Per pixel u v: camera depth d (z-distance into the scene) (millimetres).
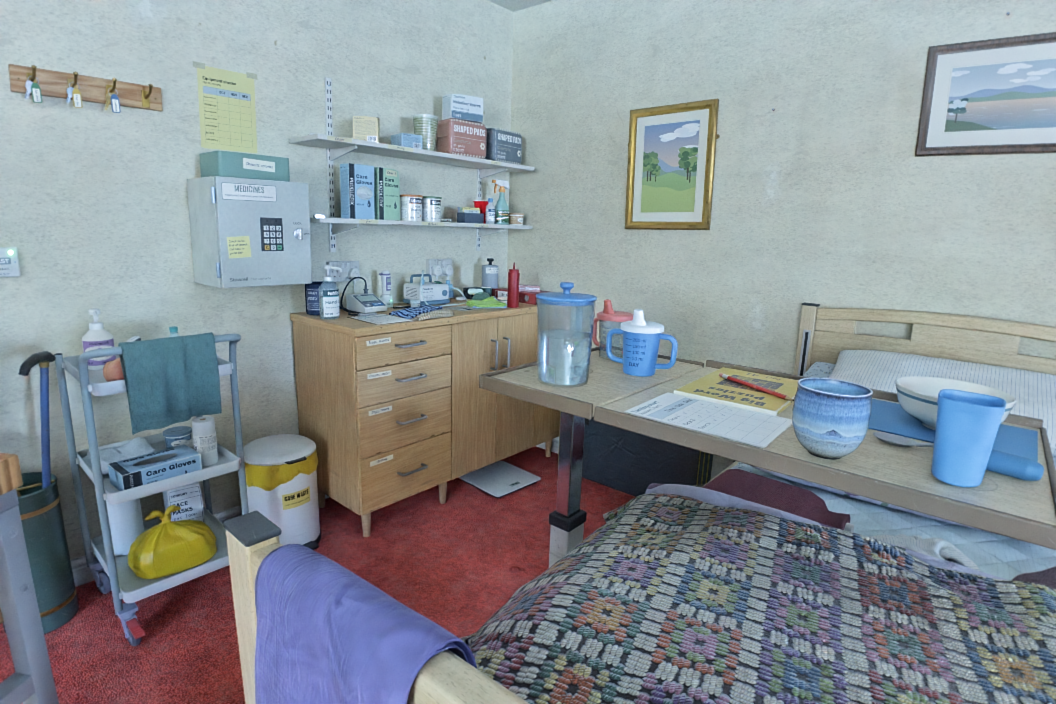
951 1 1776
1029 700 558
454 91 2744
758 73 2207
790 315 2257
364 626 414
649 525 941
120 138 1754
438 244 2822
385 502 2203
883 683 588
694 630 668
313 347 2197
